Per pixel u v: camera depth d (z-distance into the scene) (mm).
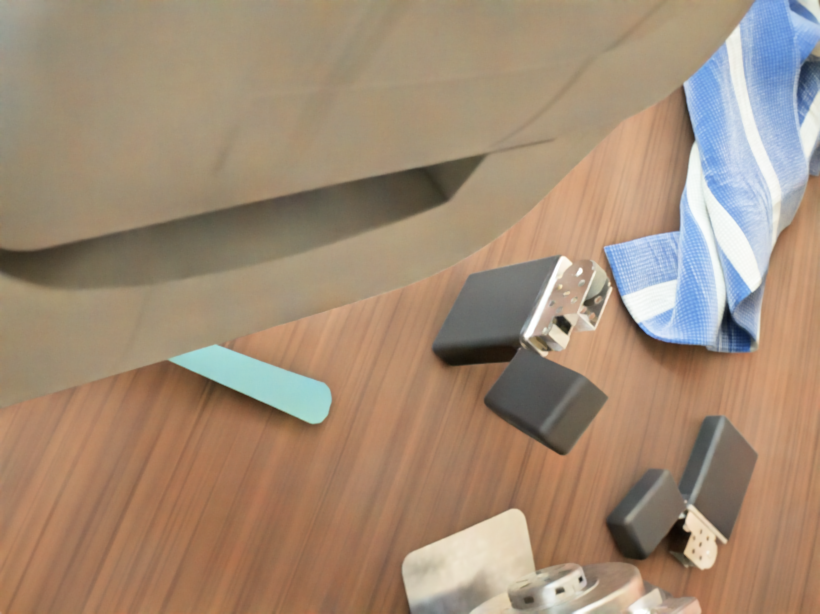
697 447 293
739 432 297
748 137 325
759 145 328
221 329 93
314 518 210
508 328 213
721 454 289
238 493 200
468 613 229
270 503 204
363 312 230
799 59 329
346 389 223
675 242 309
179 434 195
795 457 334
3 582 167
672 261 306
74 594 174
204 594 190
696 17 58
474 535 235
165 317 79
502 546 240
